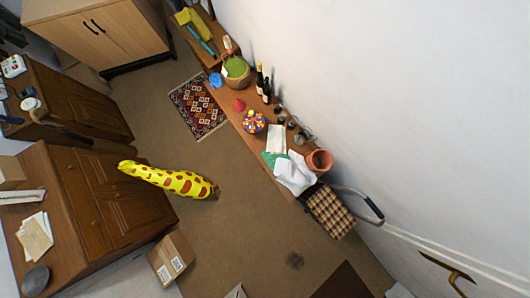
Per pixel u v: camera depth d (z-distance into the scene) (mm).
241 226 1648
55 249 818
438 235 645
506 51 252
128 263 1263
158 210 1470
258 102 1223
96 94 1747
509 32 240
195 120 1956
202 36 1261
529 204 342
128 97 2053
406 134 491
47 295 770
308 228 1637
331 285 1505
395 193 717
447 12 279
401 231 853
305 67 718
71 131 1253
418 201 624
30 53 1731
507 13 232
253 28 909
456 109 350
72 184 986
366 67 469
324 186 1104
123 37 1723
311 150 1122
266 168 1092
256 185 1753
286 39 712
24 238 818
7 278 778
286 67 860
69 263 801
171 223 1529
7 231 842
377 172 737
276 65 944
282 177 1012
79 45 1646
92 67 1895
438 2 280
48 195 887
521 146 301
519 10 223
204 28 1222
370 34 405
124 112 1998
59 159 1010
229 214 1679
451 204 506
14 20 1441
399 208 762
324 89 698
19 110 1136
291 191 1051
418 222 703
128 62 1997
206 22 1333
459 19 272
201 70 2150
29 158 943
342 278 1518
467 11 260
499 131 313
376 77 461
